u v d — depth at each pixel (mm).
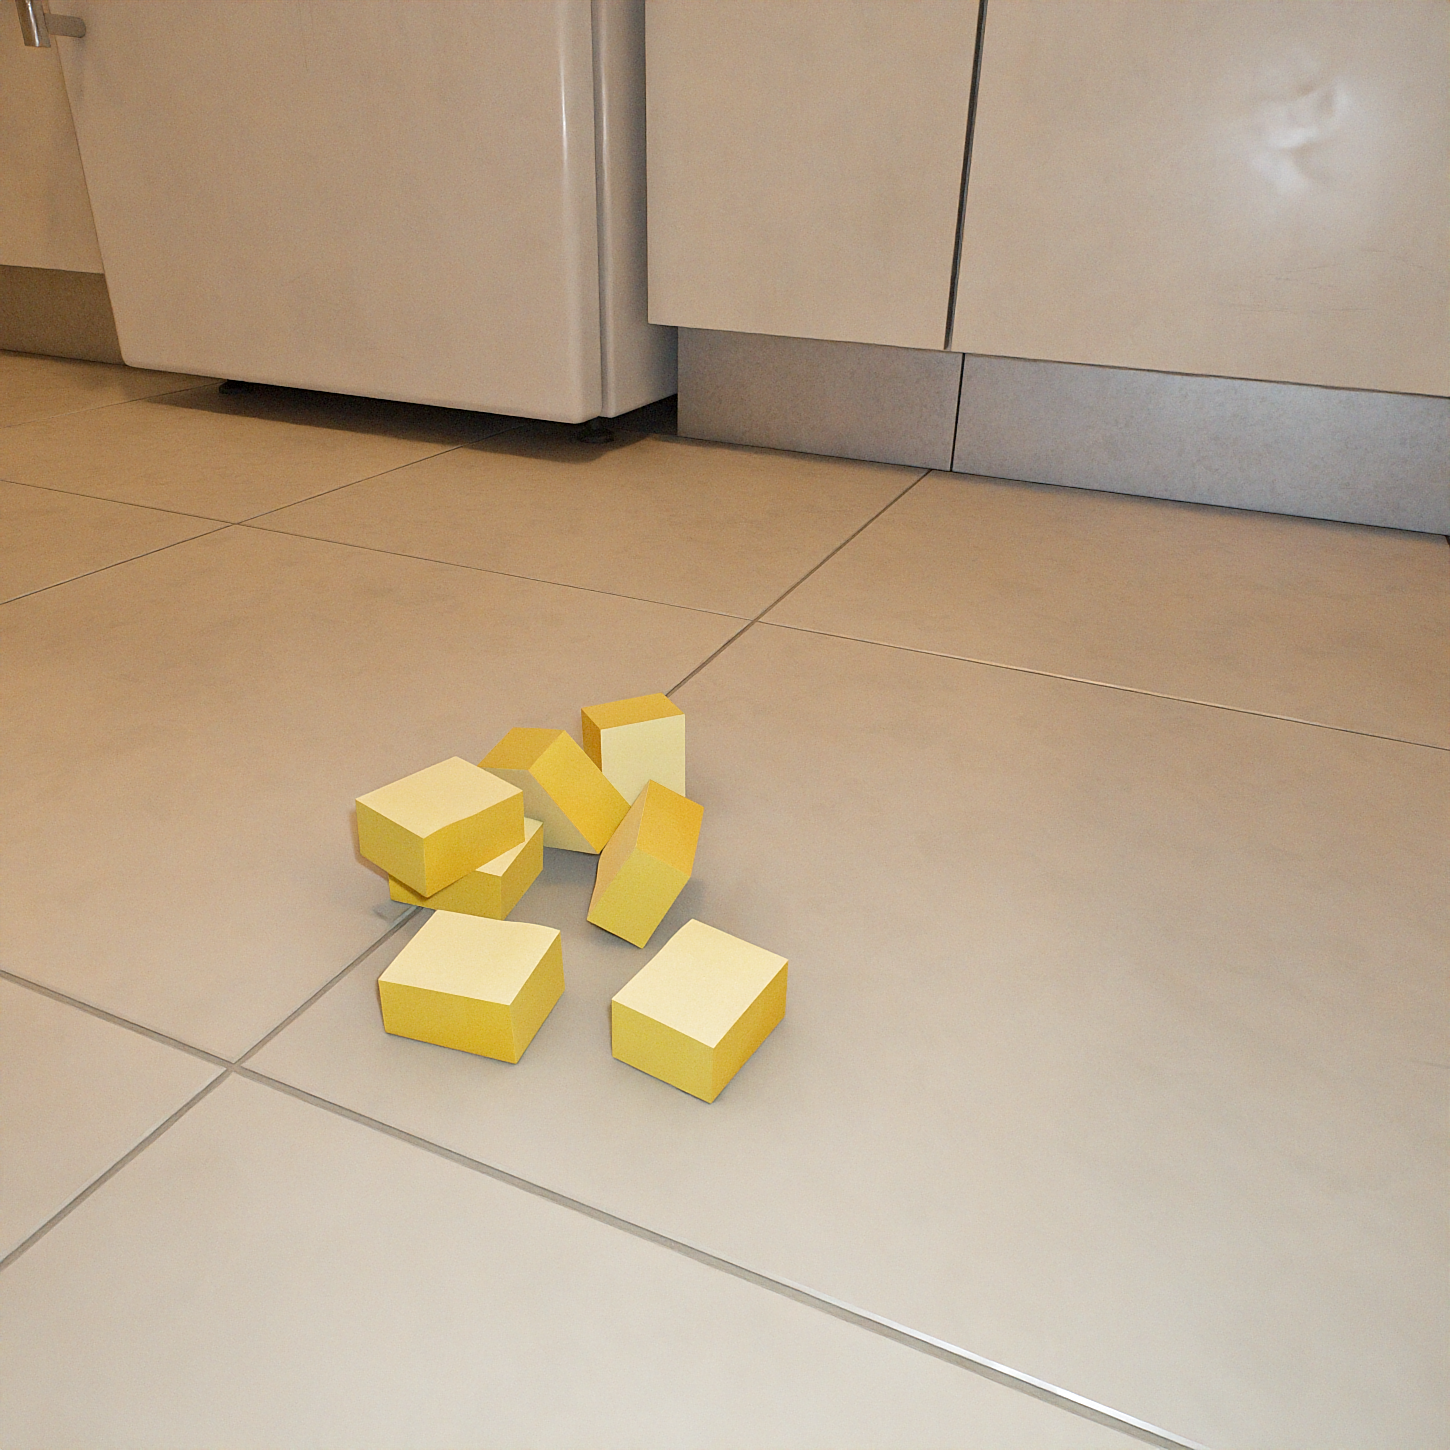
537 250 1011
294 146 1068
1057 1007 417
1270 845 520
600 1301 306
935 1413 281
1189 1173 350
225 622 723
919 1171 348
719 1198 337
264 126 1072
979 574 844
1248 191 863
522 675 663
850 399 1124
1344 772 584
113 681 641
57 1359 288
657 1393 284
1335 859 511
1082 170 902
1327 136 830
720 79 984
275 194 1098
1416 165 817
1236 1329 304
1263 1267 321
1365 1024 413
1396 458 957
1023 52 886
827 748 593
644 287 1125
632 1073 382
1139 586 830
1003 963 439
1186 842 520
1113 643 731
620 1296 308
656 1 979
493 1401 281
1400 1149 361
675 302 1082
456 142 1001
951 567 857
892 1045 397
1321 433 971
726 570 837
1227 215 875
